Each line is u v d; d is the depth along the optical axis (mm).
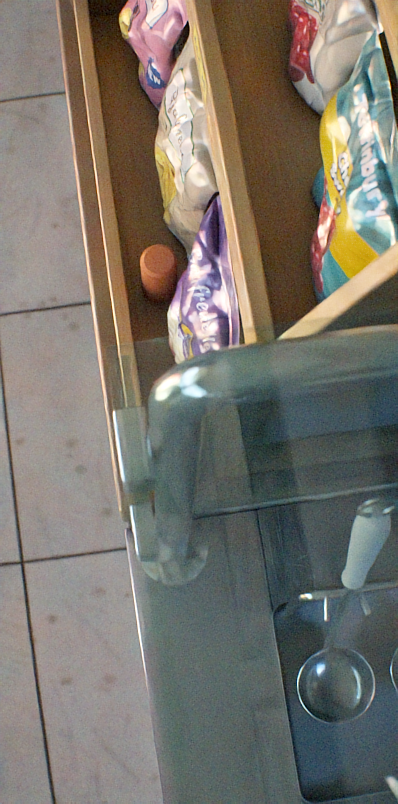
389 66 671
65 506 1708
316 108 645
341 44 571
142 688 1632
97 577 1678
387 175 518
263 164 649
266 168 648
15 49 1938
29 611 1663
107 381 824
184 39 790
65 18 914
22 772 1592
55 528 1698
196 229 770
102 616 1661
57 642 1649
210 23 645
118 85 882
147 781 1593
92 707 1623
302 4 608
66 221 1843
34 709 1619
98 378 1767
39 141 1885
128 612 1664
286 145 653
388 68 671
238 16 679
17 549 1687
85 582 1675
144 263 781
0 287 1807
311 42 619
